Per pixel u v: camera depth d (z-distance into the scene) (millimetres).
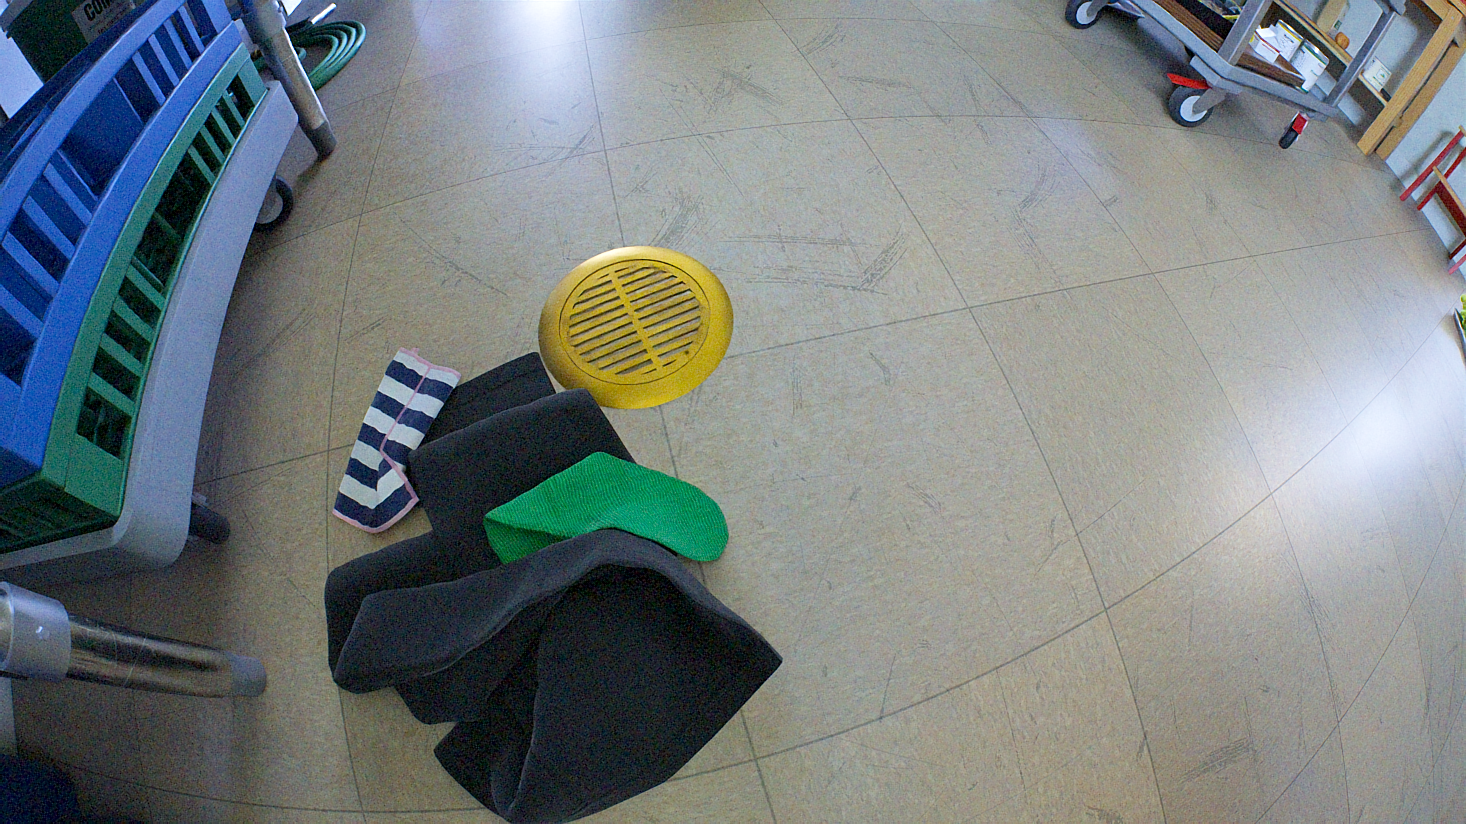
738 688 338
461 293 482
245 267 493
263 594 334
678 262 503
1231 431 456
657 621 343
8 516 141
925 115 654
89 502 173
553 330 462
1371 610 349
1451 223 899
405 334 458
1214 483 427
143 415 230
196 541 344
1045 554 393
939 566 388
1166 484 425
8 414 113
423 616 319
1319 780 264
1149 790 295
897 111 653
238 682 265
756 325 479
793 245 525
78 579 207
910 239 540
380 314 467
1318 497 421
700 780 311
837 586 379
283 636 322
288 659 314
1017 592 379
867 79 687
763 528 397
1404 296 666
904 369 466
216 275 324
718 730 325
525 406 405
